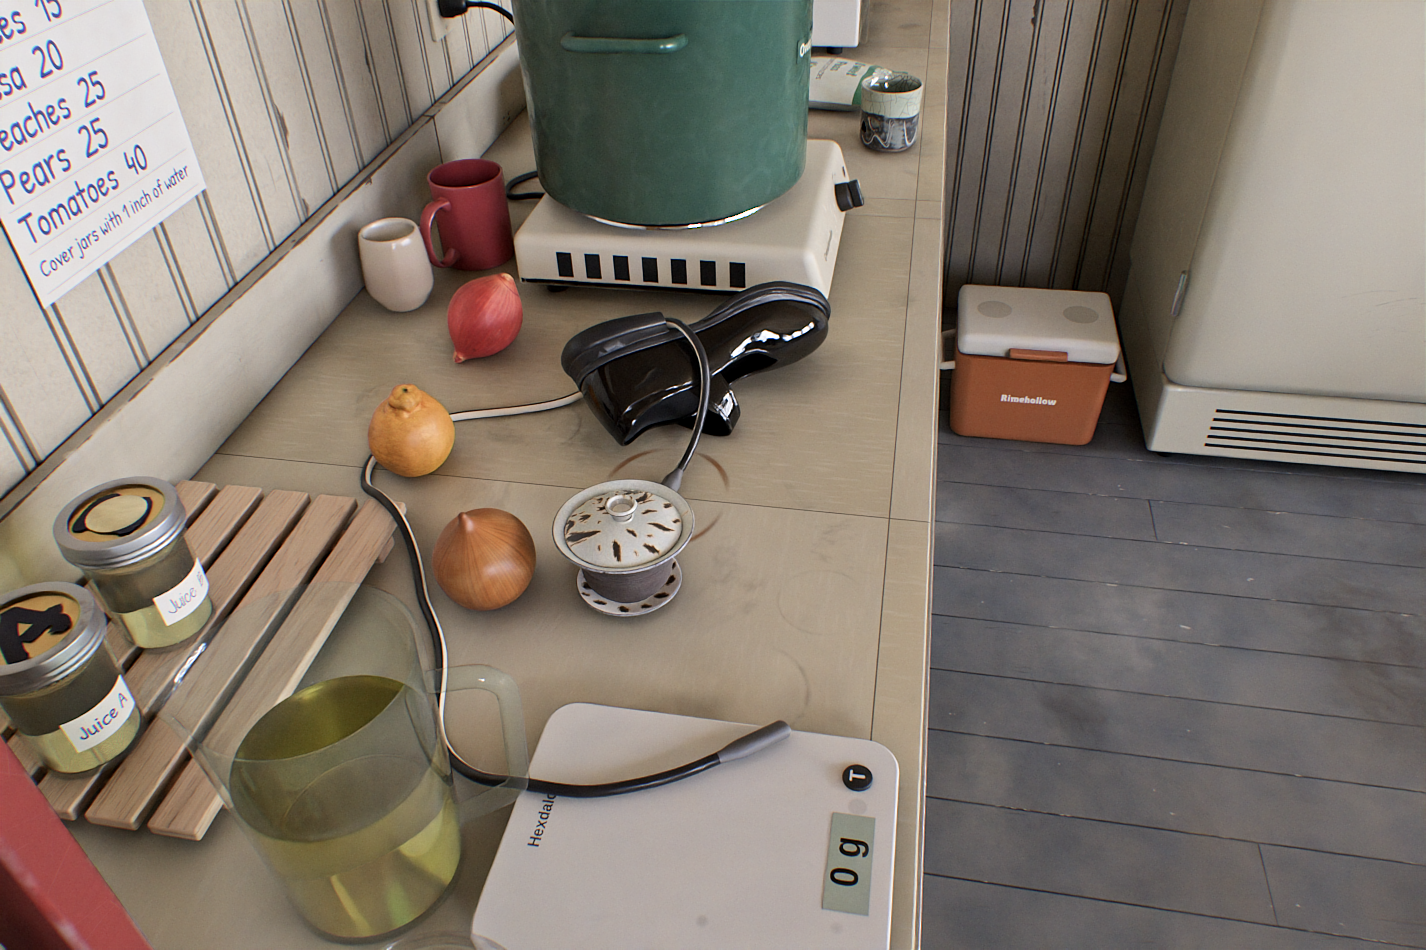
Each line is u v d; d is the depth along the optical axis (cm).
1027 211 266.1
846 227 123.5
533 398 97.9
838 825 60.0
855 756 63.6
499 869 58.6
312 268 105.1
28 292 73.4
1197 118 209.9
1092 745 174.3
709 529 82.9
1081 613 197.4
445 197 112.6
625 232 107.6
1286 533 212.6
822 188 114.7
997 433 238.7
